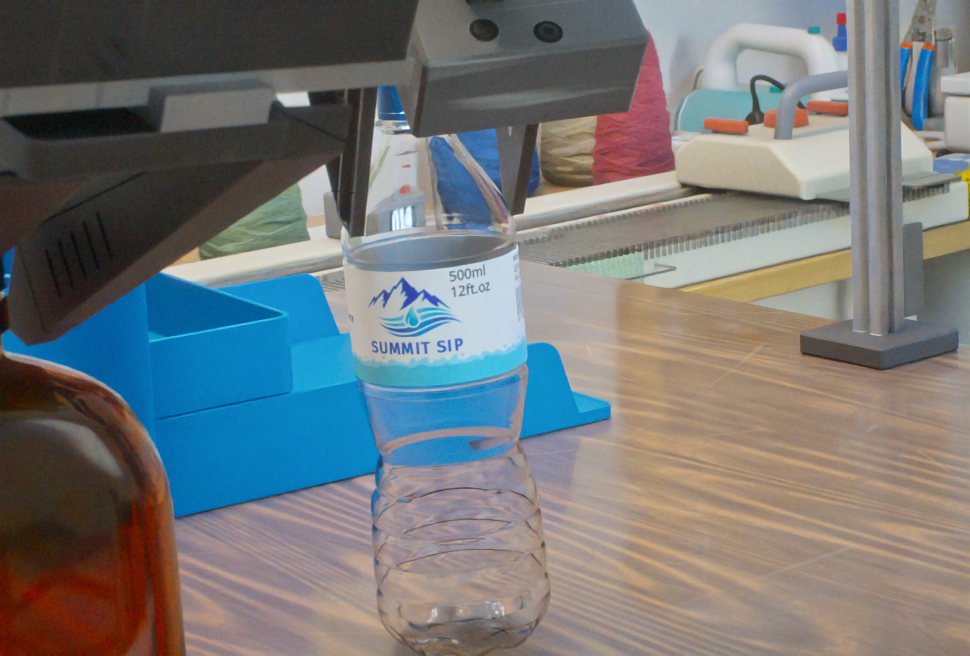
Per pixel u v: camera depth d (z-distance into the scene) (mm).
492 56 600
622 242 1741
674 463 985
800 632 773
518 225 1828
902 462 966
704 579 833
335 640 792
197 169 410
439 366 732
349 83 401
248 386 956
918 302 1923
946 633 764
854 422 1034
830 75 1891
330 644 788
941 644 754
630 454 1003
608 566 854
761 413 1059
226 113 377
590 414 1058
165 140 371
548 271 1427
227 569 877
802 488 937
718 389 1108
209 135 377
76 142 359
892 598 801
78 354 883
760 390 1101
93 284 441
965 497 912
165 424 937
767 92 2365
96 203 436
